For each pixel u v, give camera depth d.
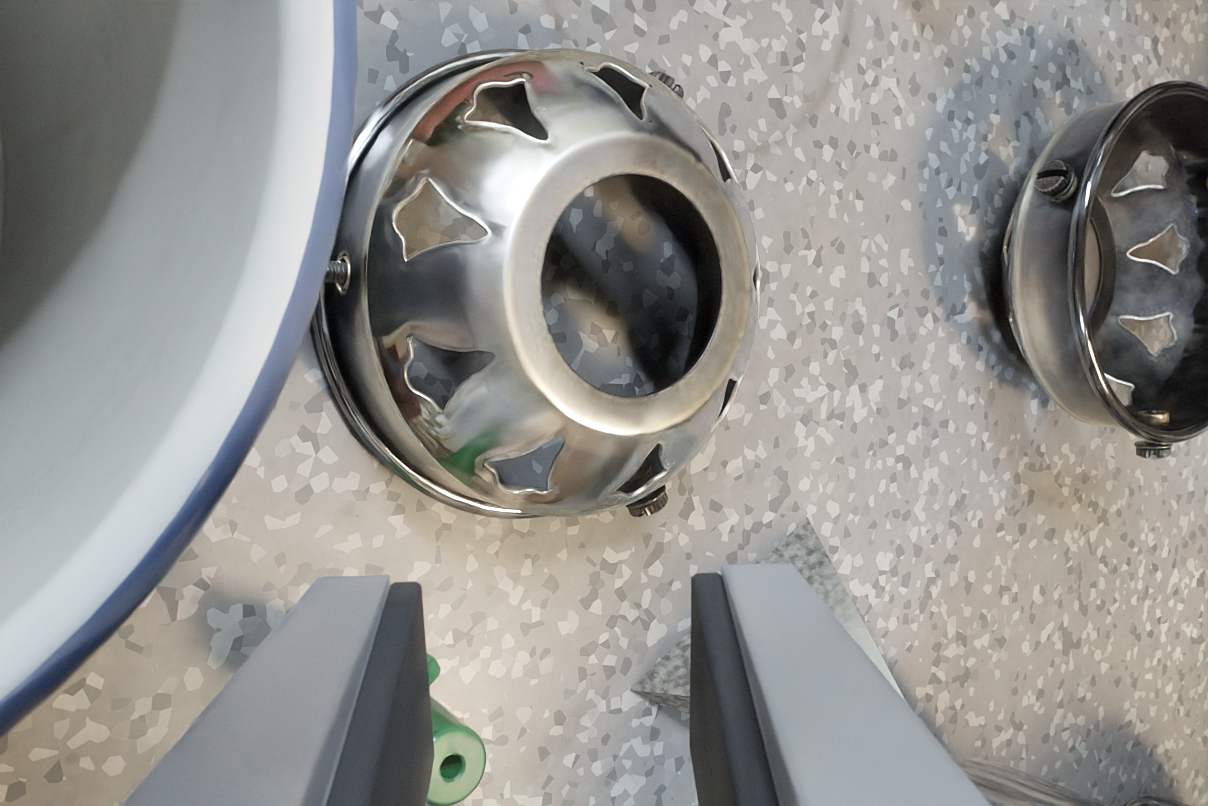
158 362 0.063
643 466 0.176
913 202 0.220
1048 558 0.251
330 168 0.058
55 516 0.060
